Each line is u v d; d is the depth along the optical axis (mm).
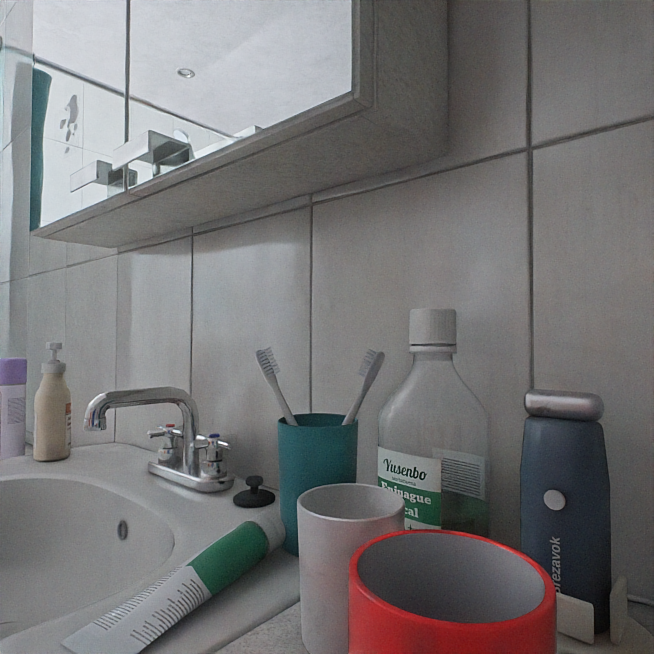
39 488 635
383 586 218
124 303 870
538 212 390
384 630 162
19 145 1295
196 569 335
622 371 348
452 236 440
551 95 385
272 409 599
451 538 225
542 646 158
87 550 597
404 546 225
